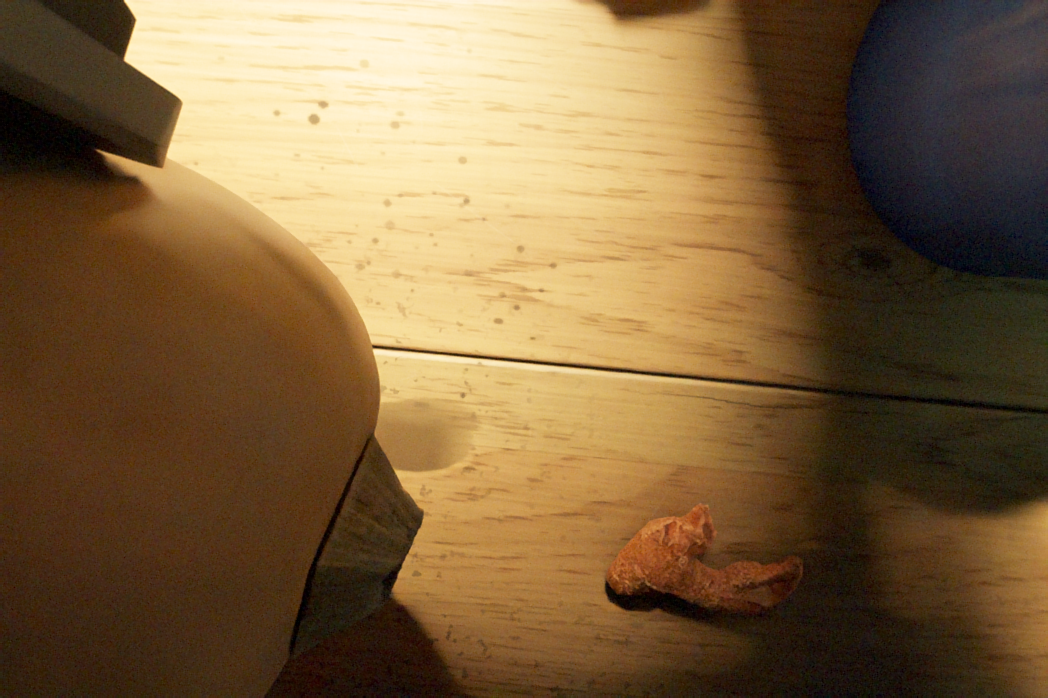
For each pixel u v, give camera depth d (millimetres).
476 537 206
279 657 63
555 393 197
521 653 213
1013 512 200
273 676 65
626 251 188
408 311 193
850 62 178
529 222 188
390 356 196
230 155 186
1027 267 153
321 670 216
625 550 198
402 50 180
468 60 180
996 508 200
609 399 197
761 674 212
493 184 186
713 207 186
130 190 52
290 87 182
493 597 209
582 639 211
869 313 190
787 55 178
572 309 192
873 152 170
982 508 200
